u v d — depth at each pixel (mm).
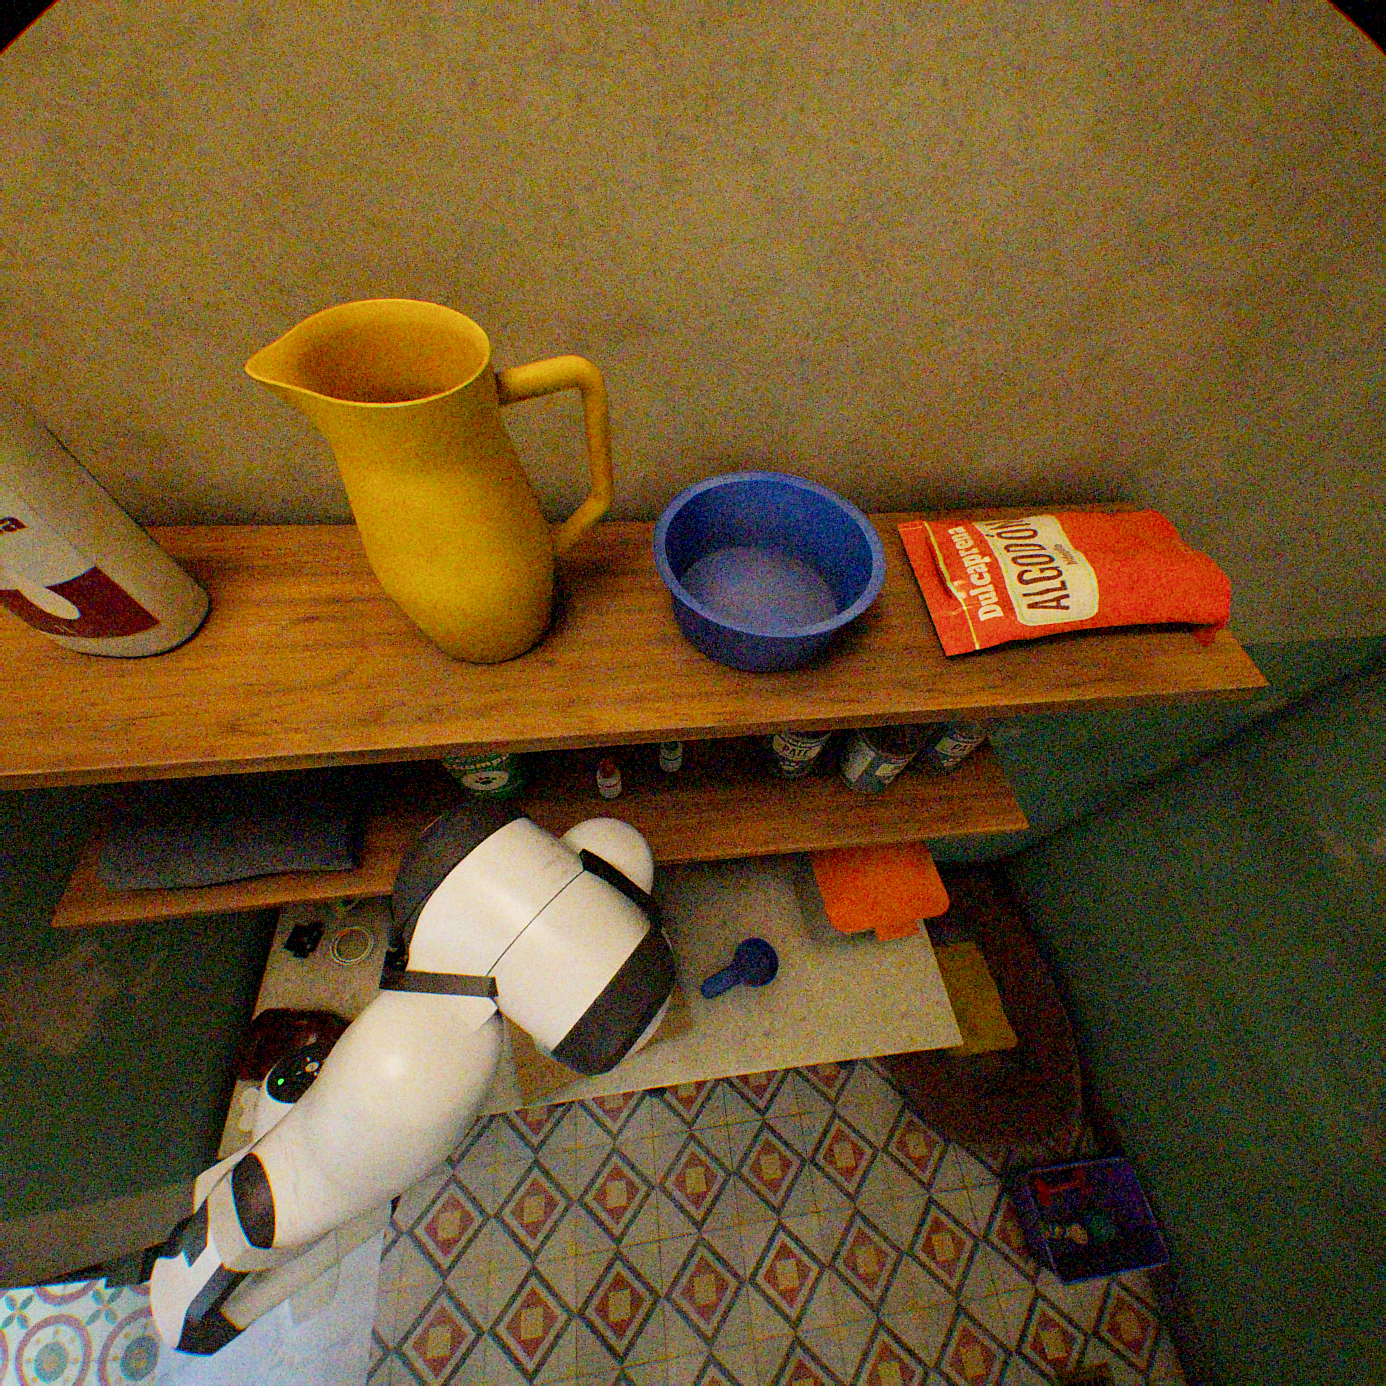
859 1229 1454
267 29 263
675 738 414
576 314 374
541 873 384
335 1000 967
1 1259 574
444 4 264
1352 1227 1005
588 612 449
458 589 338
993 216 358
